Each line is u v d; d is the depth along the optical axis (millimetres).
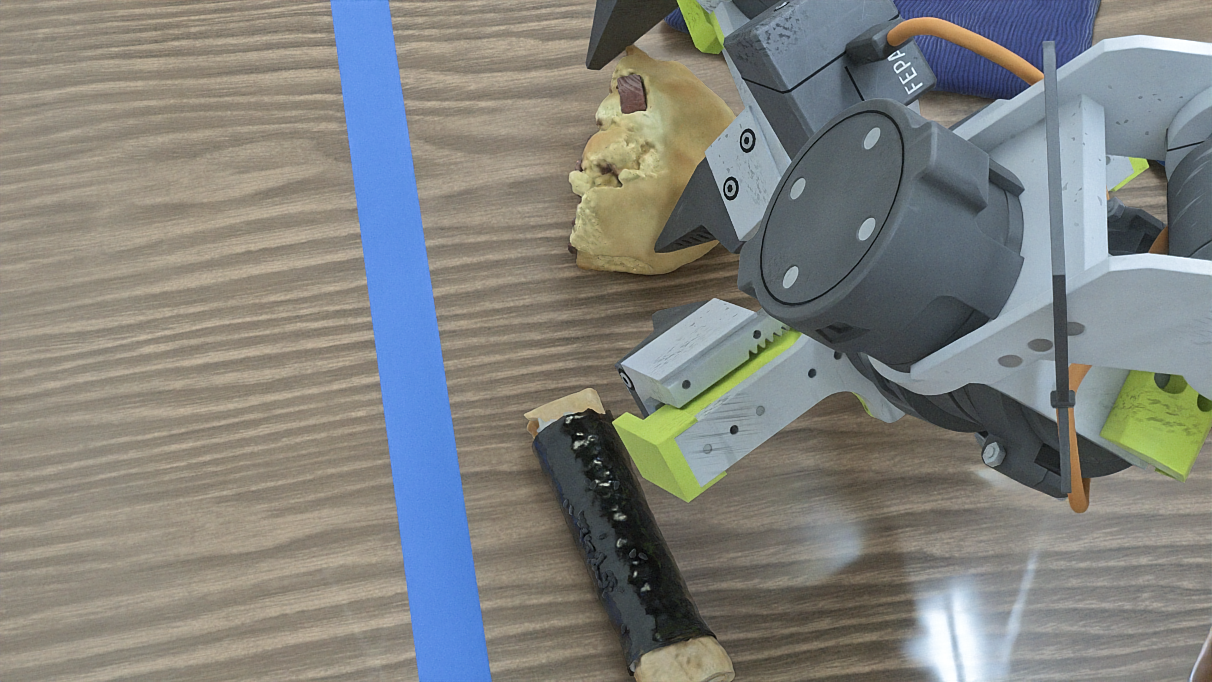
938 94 826
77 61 840
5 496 727
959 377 500
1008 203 505
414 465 732
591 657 690
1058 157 477
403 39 845
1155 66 495
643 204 751
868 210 491
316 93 829
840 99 557
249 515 722
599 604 701
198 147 814
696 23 692
